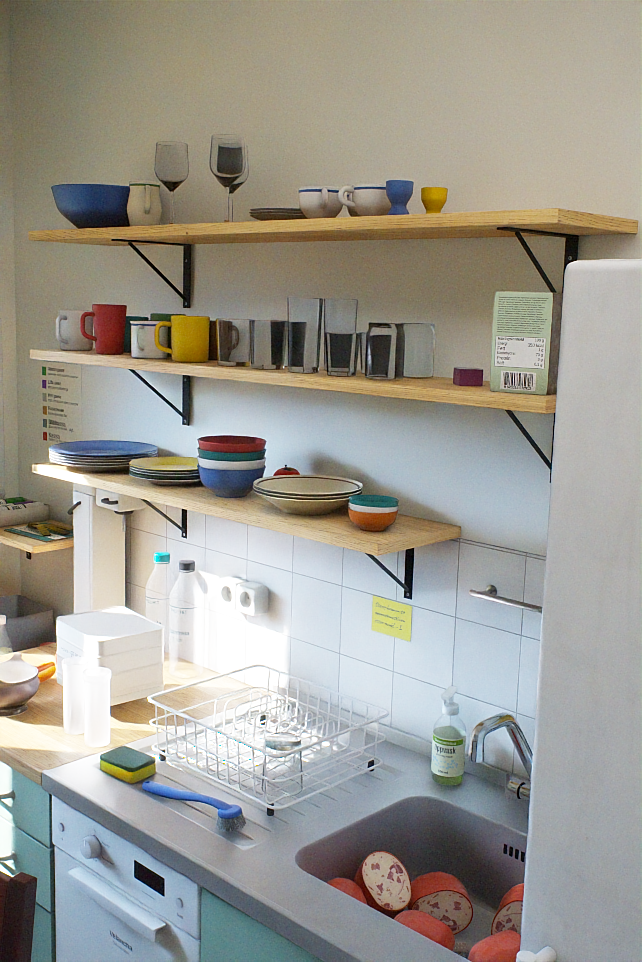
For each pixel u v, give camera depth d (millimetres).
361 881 1825
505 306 1696
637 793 1120
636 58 1721
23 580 3222
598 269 1091
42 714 2315
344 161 2171
